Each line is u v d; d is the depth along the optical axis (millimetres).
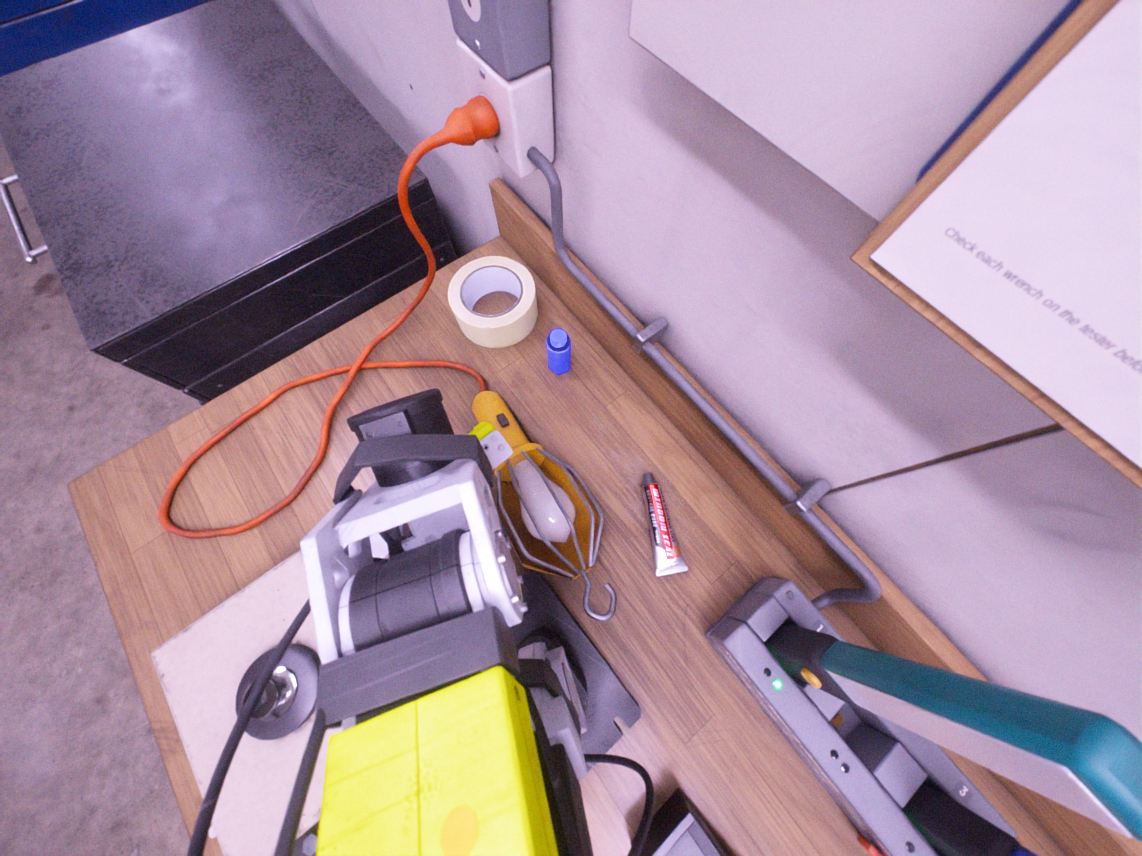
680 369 440
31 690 1191
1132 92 104
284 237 574
